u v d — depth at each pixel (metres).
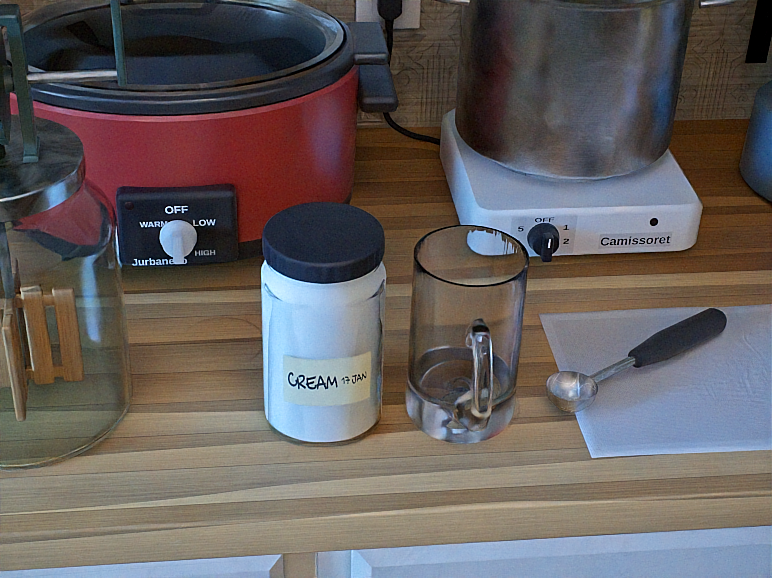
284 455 1.009
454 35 1.425
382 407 1.061
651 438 1.037
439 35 1.423
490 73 1.211
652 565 1.057
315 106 1.154
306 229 0.961
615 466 1.010
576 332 1.154
